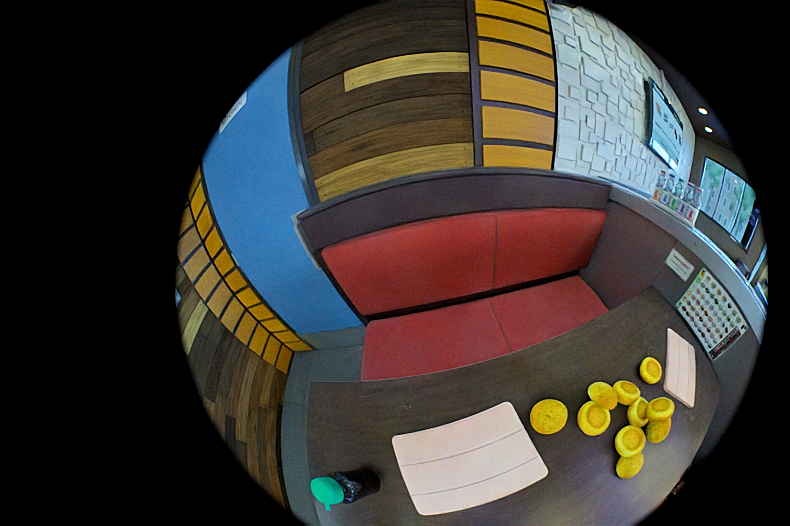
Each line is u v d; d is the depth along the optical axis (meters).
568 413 0.237
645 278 0.524
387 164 0.461
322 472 0.099
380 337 0.691
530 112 0.414
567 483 0.122
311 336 0.902
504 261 0.681
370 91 0.251
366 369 0.570
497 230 0.580
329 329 0.906
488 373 0.326
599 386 0.231
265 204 0.313
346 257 0.480
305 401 0.666
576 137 0.748
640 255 0.535
